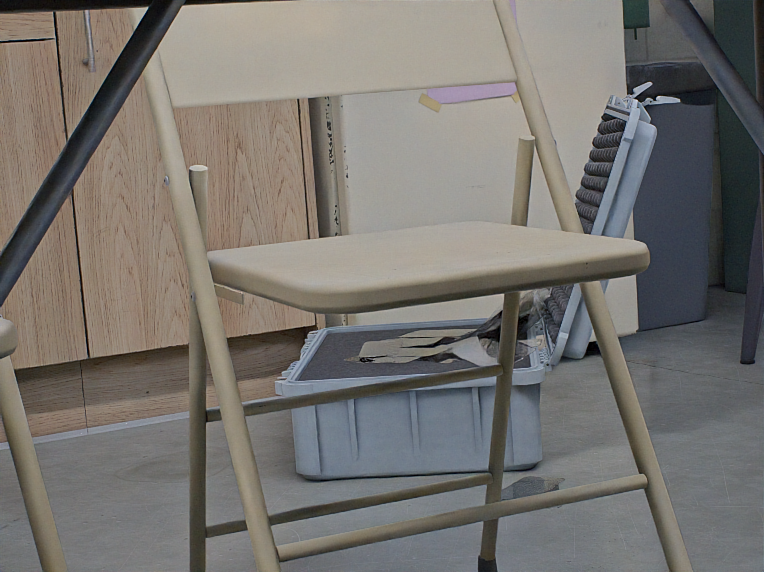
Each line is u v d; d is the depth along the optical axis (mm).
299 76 1615
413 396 2320
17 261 708
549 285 1362
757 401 2689
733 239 3900
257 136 2844
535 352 2428
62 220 2693
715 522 2012
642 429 1555
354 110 2864
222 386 1427
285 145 2871
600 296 1601
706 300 3544
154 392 2867
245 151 2836
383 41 1667
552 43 3046
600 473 2293
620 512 2088
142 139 2745
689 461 2324
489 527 1850
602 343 1587
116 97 722
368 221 2899
